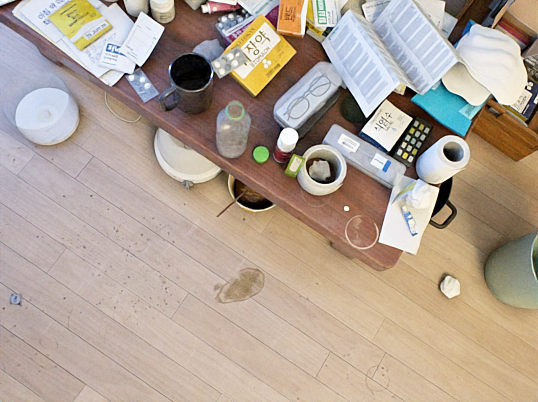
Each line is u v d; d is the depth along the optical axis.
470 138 1.416
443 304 1.281
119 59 0.988
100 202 1.244
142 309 1.190
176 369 1.165
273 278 1.247
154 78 0.997
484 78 0.998
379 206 0.983
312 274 1.261
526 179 1.403
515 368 1.261
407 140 1.008
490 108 1.327
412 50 0.982
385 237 0.968
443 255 1.316
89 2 1.012
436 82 1.010
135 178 1.271
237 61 0.977
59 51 0.988
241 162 0.973
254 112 1.004
